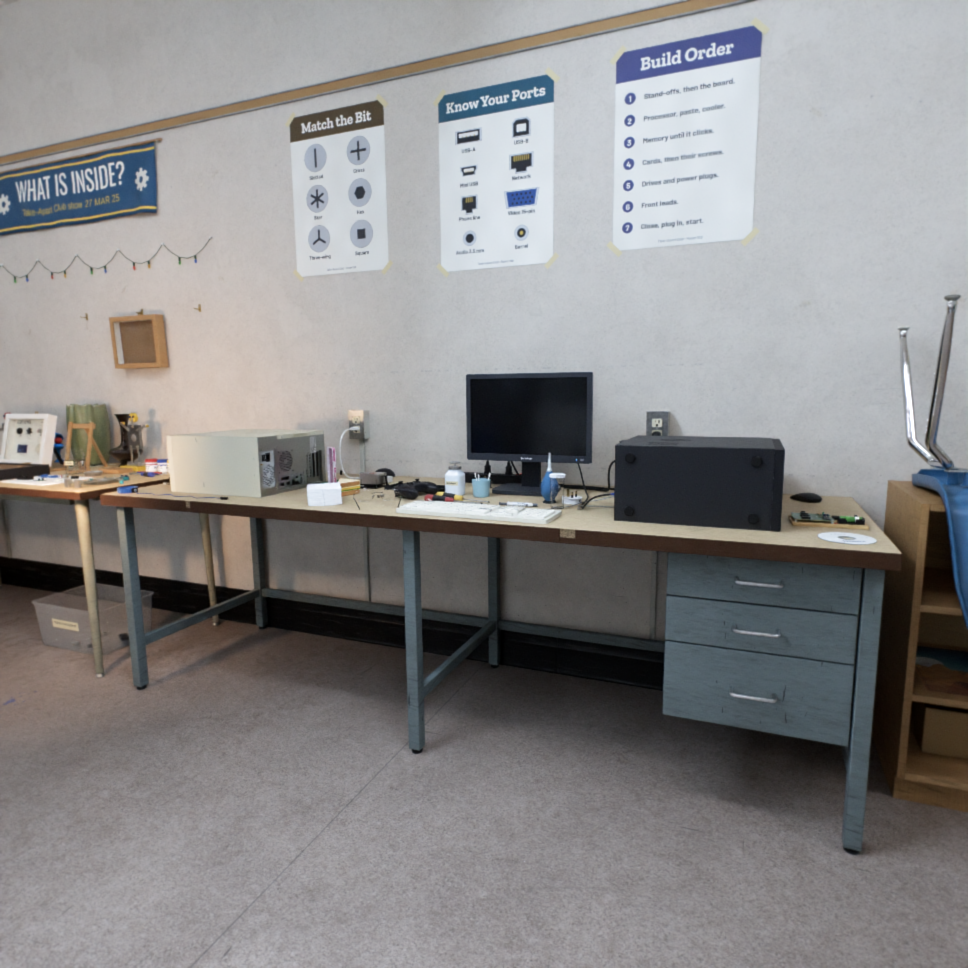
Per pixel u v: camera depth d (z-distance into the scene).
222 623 3.070
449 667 2.132
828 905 1.368
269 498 2.130
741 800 1.718
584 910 1.362
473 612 2.611
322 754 1.957
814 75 1.917
